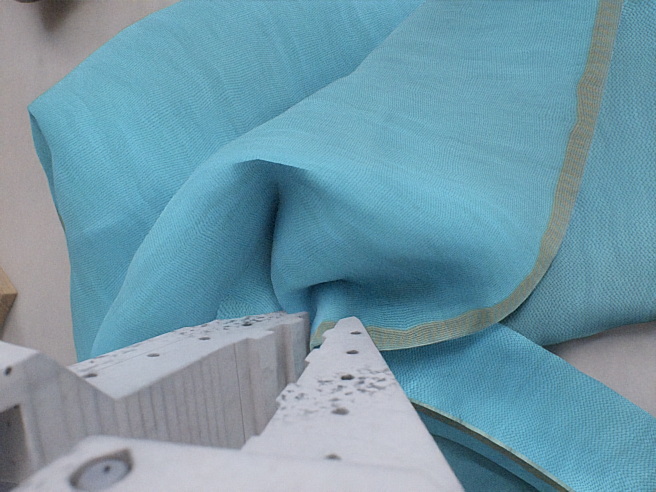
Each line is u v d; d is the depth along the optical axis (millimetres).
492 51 110
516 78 108
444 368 106
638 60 99
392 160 93
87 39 185
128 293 86
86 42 186
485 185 98
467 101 110
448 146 105
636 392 99
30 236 201
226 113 101
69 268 188
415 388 106
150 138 95
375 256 84
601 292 95
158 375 67
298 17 111
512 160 105
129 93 96
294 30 110
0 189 212
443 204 85
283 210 90
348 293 99
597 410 98
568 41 103
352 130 99
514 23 108
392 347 99
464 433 89
